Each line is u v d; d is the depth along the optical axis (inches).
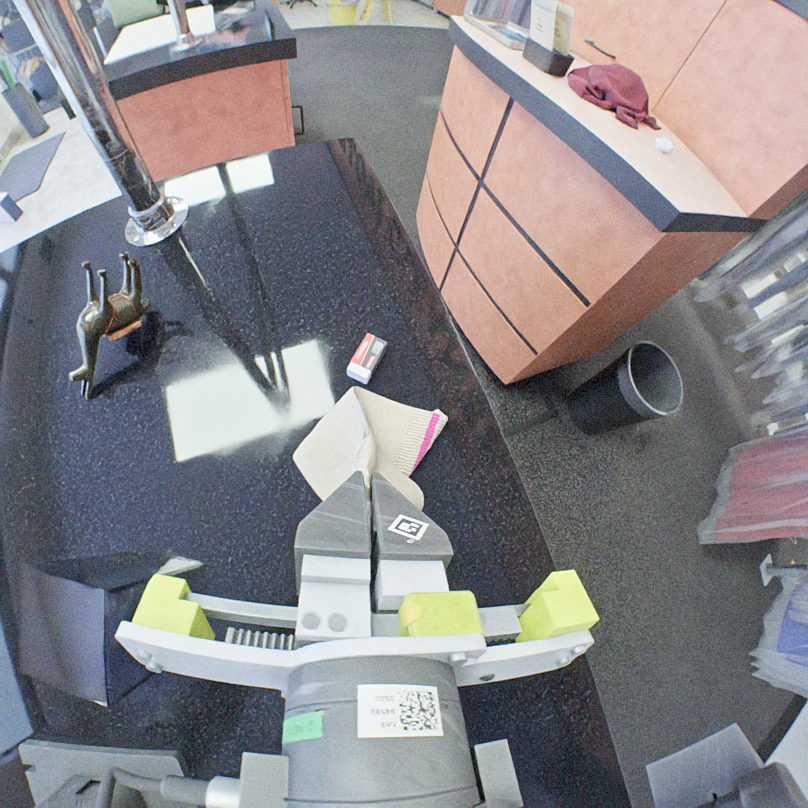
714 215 17.72
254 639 3.90
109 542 8.13
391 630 3.71
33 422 8.70
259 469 9.74
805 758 24.65
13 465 8.04
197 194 13.02
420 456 10.19
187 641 2.91
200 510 9.04
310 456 9.79
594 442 51.40
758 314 74.99
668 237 19.51
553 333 34.45
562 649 3.74
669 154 19.65
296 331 11.39
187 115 25.65
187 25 18.20
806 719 31.09
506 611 4.19
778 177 15.55
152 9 23.14
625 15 19.09
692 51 16.26
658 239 19.53
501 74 21.23
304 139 67.04
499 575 9.68
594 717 8.21
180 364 10.39
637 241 21.00
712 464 53.95
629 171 17.38
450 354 11.91
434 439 10.48
